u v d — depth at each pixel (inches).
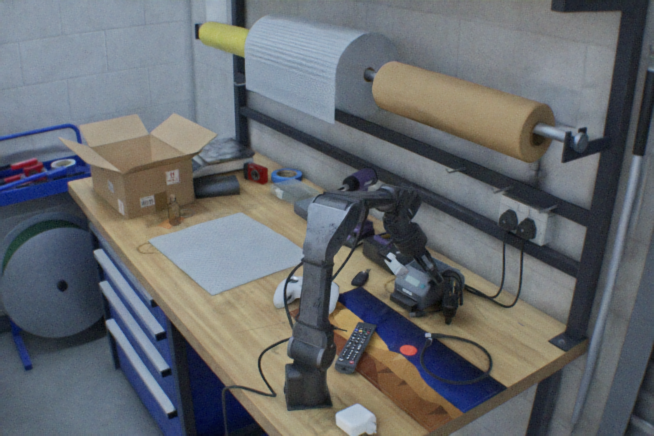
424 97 58.60
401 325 63.34
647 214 52.82
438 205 73.05
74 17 107.43
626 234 53.41
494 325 63.34
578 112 56.38
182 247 77.19
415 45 72.04
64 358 113.87
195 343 61.64
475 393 53.88
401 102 61.29
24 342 117.75
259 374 56.28
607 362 59.83
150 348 85.06
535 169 61.00
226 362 57.74
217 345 60.06
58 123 112.76
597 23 52.31
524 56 59.86
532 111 50.37
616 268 54.74
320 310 49.28
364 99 69.09
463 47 66.11
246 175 97.92
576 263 59.39
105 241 89.99
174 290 68.88
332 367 57.34
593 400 62.23
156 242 78.59
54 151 114.17
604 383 60.63
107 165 82.93
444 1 66.58
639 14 47.30
